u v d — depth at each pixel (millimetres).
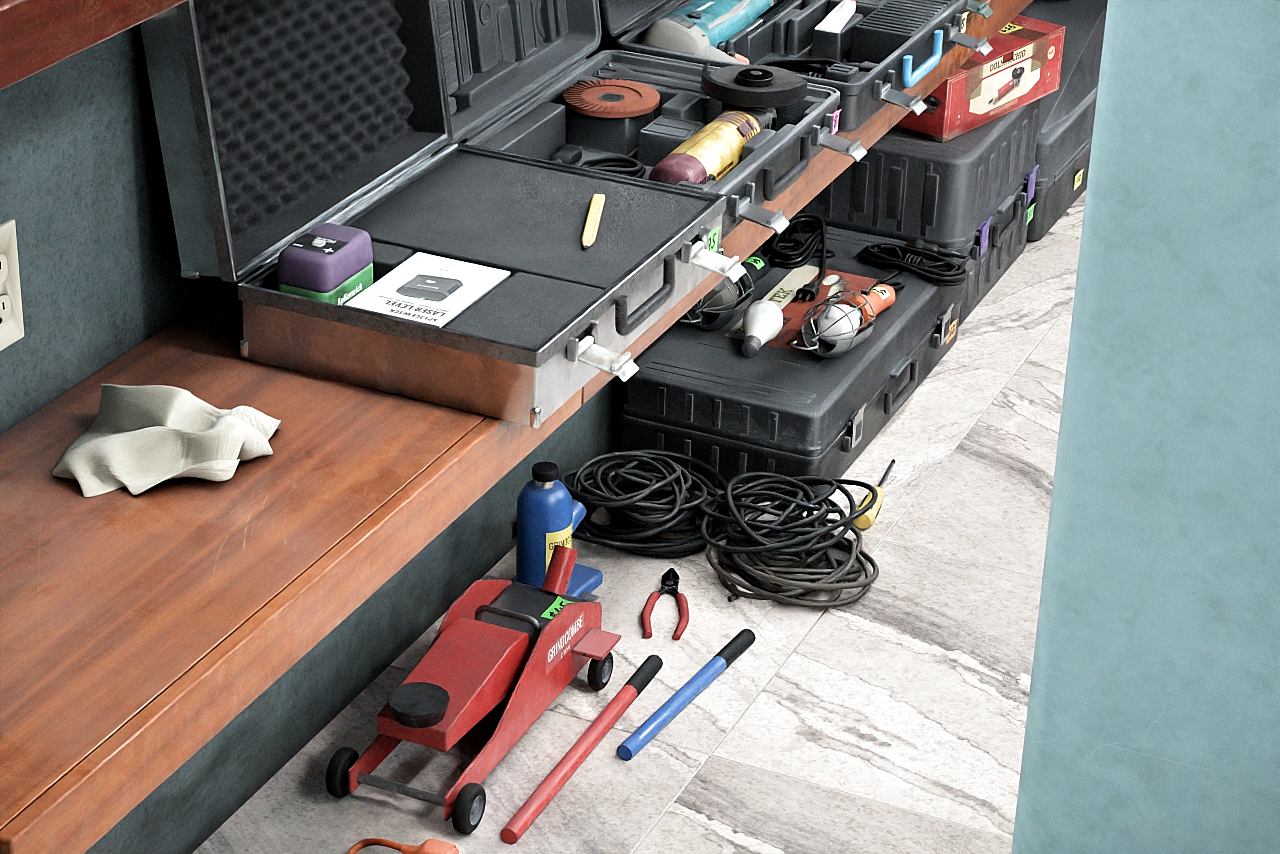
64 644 2171
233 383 2609
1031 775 725
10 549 2306
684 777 3178
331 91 2834
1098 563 689
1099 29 4834
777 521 3574
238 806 3090
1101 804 718
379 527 2366
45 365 2544
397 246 2734
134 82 2579
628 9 3443
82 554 2302
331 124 2822
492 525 3582
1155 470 672
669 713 3269
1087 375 669
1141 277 652
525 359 2510
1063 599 698
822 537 3633
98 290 2599
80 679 2124
